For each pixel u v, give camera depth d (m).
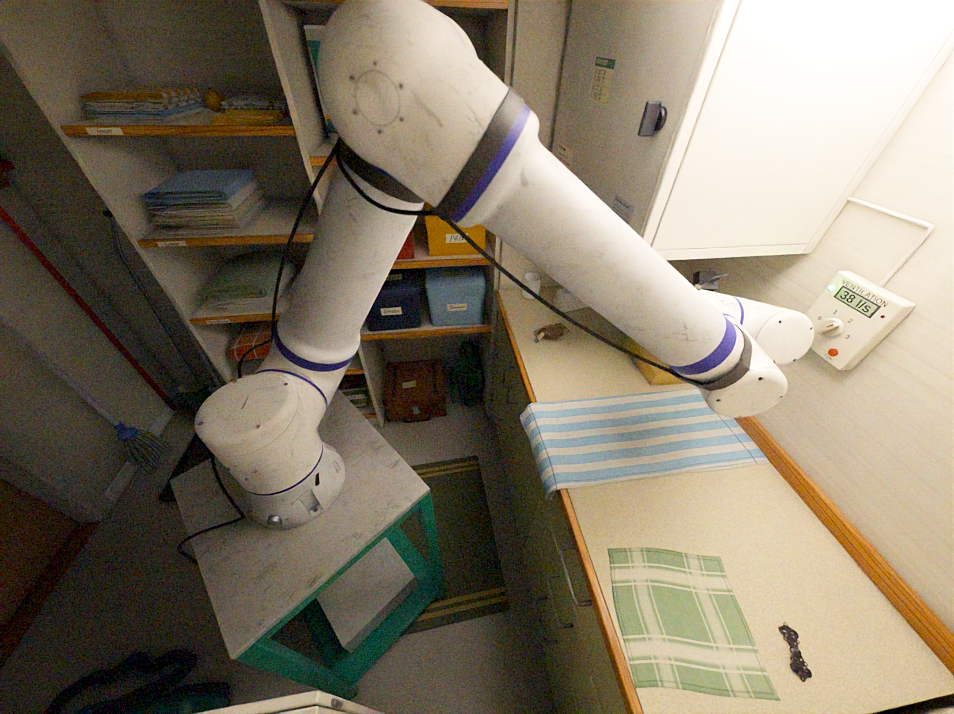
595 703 0.711
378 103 0.272
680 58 0.511
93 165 1.001
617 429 0.887
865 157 0.592
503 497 1.648
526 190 0.328
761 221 0.646
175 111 1.012
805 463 0.759
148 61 1.144
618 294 0.393
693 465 0.811
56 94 0.914
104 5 1.053
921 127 0.543
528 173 0.323
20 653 1.194
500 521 1.563
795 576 0.646
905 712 0.576
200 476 0.787
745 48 0.466
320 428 0.893
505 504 1.622
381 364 2.038
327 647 1.106
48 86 0.896
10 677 1.149
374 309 1.451
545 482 0.794
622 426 0.894
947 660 0.549
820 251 0.698
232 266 1.414
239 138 1.314
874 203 0.607
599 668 0.676
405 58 0.260
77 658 1.187
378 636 1.129
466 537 1.504
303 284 0.581
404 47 0.258
